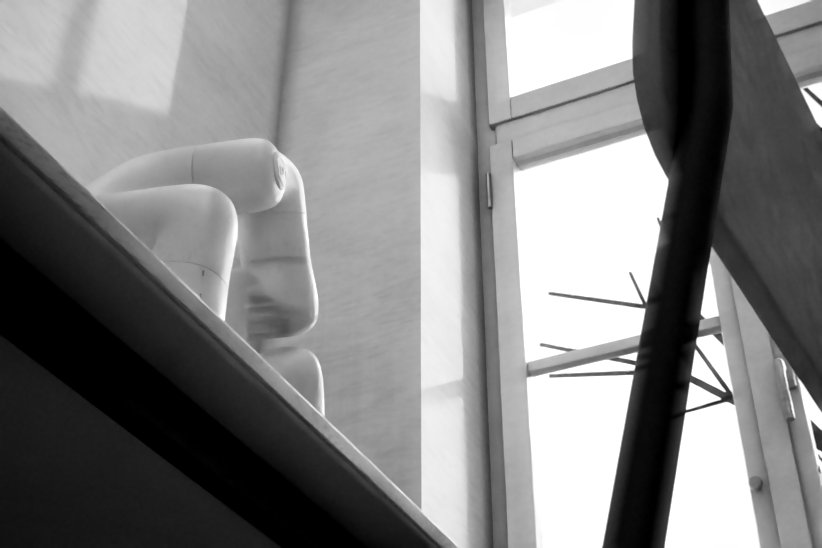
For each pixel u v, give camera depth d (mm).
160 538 1013
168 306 746
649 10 496
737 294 2345
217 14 2620
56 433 872
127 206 1109
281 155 1360
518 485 2336
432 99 2689
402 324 2285
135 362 782
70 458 901
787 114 666
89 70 2104
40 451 893
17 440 880
